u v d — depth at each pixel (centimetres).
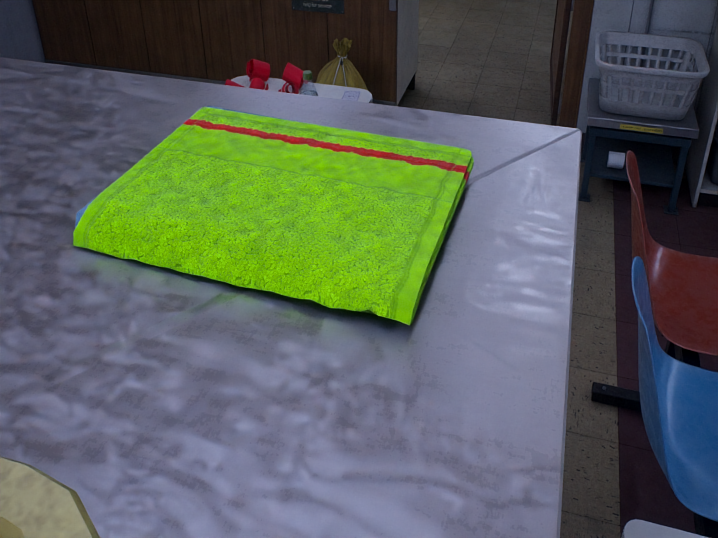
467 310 37.9
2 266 41.8
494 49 528.0
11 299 39.3
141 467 30.1
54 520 15.6
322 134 51.0
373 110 58.4
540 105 447.5
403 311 36.3
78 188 49.0
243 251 40.0
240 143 50.1
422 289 37.9
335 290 37.5
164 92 62.1
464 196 47.3
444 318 37.4
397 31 402.2
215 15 430.3
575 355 267.7
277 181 45.7
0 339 36.7
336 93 265.7
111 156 52.7
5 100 61.2
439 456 30.3
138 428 31.8
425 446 30.7
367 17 401.1
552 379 33.8
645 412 163.5
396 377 34.1
